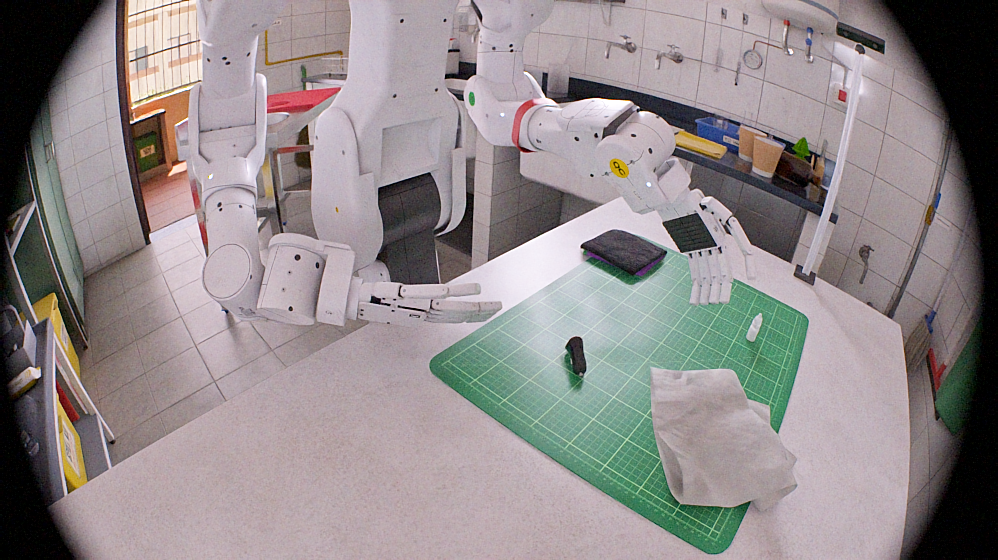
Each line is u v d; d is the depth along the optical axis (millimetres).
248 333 1808
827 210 775
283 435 479
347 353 608
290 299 480
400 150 647
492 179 1948
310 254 505
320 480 436
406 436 500
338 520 398
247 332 1813
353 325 1910
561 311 712
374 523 401
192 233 2602
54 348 854
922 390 1075
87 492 331
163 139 3645
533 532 405
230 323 1854
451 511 422
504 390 567
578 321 693
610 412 541
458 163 701
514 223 2218
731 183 1774
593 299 745
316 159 616
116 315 1808
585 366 584
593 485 453
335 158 575
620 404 552
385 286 481
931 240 1117
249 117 546
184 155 1439
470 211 2695
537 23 682
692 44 1595
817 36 1170
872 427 492
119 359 1549
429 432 507
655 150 529
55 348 893
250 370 1624
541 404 549
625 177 552
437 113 625
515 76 771
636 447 495
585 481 459
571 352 606
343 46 3012
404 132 632
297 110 1803
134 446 1198
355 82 563
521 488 450
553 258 856
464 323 680
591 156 601
